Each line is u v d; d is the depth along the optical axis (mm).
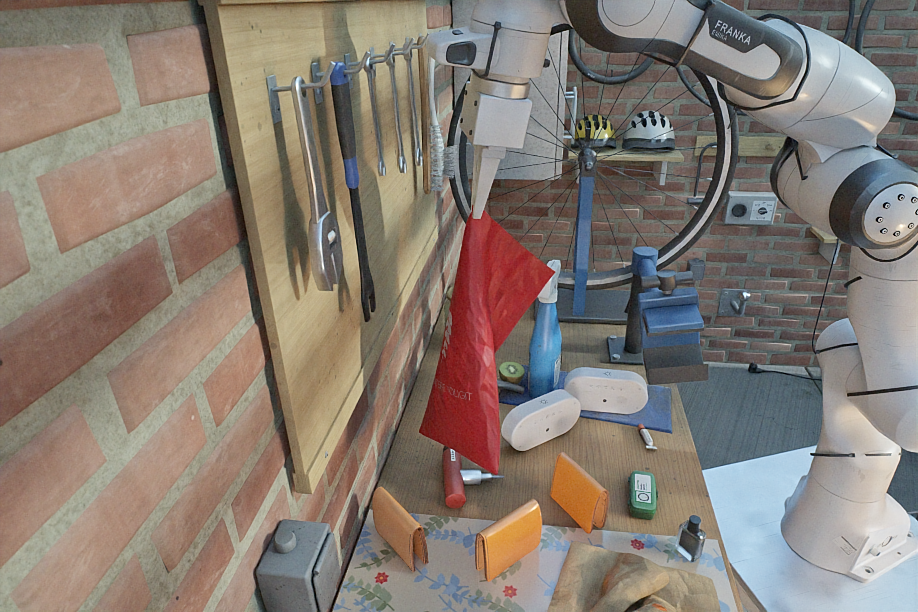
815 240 2622
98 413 371
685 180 2581
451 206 1719
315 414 676
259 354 576
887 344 788
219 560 516
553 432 1096
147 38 395
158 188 415
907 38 2220
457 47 622
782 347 2877
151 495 420
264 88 520
